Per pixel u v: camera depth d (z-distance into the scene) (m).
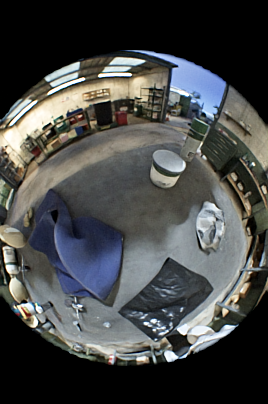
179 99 2.876
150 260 0.198
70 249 0.139
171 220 0.235
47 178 1.438
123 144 1.723
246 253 0.722
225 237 0.205
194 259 0.191
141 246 0.211
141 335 0.083
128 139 1.823
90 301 0.145
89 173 0.301
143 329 0.083
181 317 0.088
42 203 0.252
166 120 2.820
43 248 0.171
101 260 0.183
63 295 0.138
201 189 0.276
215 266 0.172
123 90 1.975
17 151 1.079
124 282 0.176
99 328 0.093
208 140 1.171
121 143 1.745
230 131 0.650
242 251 0.167
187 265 0.186
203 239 0.196
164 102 1.628
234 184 1.100
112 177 0.290
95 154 1.606
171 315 0.101
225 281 0.136
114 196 0.263
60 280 0.151
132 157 0.330
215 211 0.210
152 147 0.363
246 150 0.534
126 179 0.286
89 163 1.498
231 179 1.148
